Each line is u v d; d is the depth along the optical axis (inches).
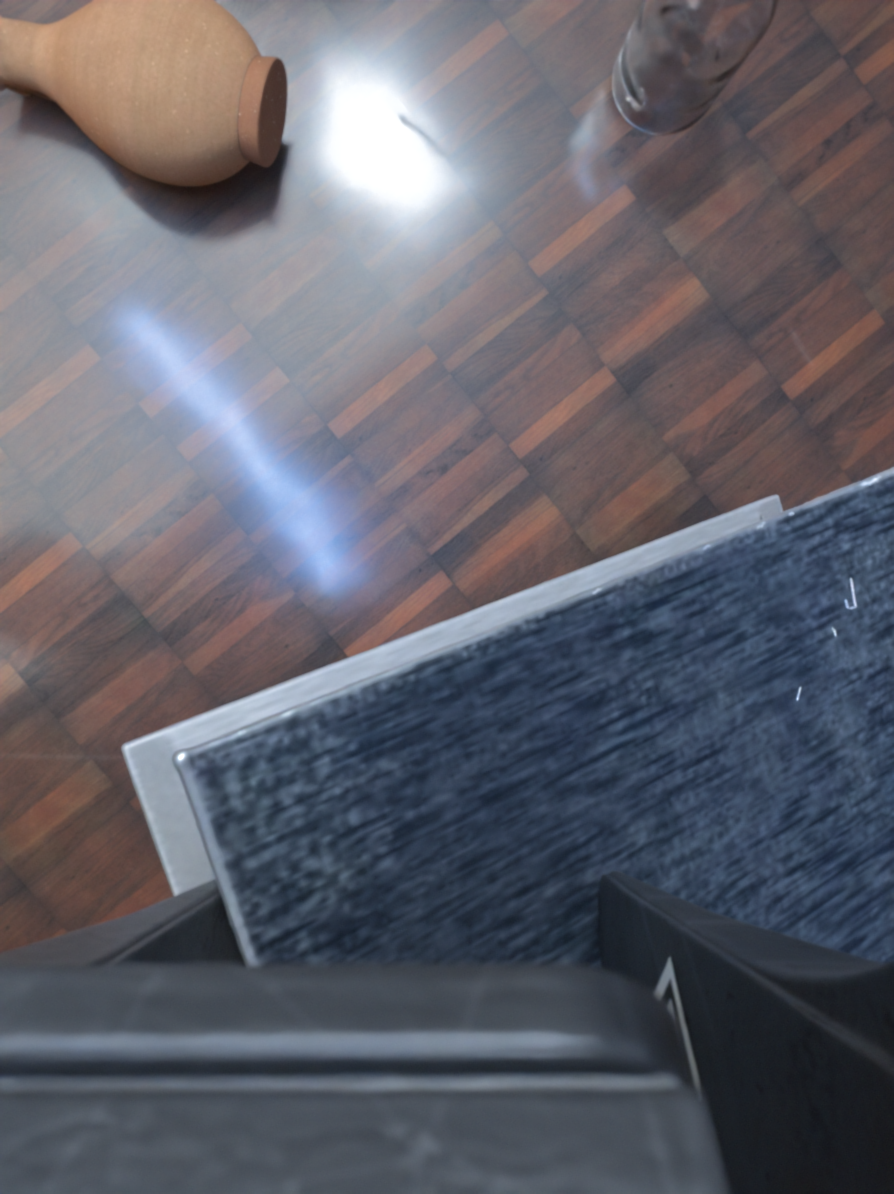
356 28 14.56
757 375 15.25
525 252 14.89
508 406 14.96
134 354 14.49
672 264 15.08
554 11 14.78
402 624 14.97
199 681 14.76
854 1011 2.75
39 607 14.53
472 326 14.87
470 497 14.97
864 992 2.69
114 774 14.71
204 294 14.54
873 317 15.36
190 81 12.26
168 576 14.66
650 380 15.12
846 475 15.43
